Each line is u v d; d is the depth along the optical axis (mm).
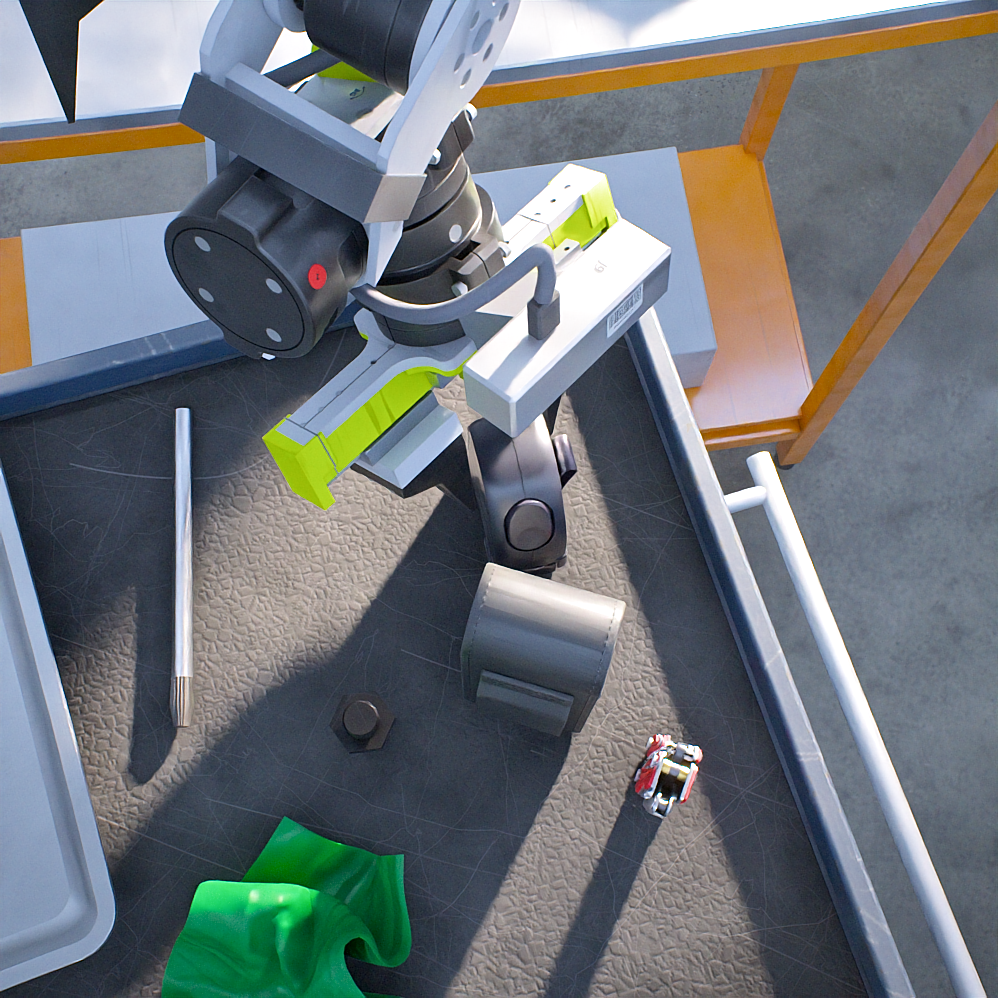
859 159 1715
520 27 769
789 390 1471
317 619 670
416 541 681
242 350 520
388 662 665
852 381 1344
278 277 469
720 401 1467
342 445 564
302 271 470
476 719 658
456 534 682
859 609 1560
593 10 772
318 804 646
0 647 654
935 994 1451
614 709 660
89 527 681
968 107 1735
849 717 694
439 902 635
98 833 611
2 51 760
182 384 702
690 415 678
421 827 644
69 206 1684
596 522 685
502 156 1711
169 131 775
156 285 1385
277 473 690
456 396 702
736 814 647
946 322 1657
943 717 1528
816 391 1405
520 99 796
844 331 1652
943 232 1055
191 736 654
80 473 689
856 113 1732
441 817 645
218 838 642
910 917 1471
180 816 644
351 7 448
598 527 684
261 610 671
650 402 705
